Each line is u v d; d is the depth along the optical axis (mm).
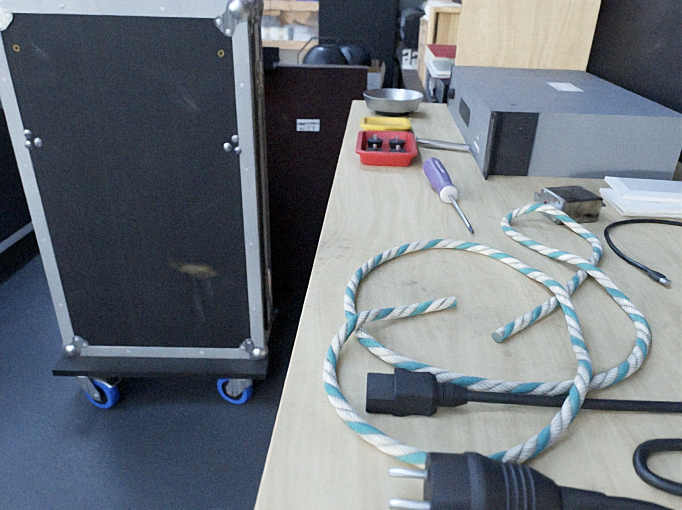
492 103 761
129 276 1301
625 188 647
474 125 831
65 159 1169
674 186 656
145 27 1050
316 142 1759
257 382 1549
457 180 729
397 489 282
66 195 1207
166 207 1221
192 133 1145
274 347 1698
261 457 1307
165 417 1417
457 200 662
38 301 1901
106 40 1061
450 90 1055
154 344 1392
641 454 299
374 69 2407
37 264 2142
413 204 646
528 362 380
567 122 719
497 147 736
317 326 413
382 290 464
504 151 738
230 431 1379
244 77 1092
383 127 927
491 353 389
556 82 943
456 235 569
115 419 1406
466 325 420
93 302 1334
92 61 1079
